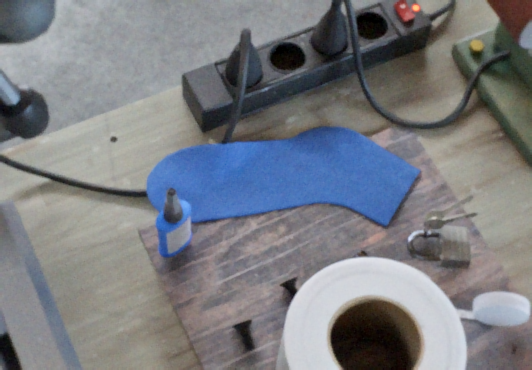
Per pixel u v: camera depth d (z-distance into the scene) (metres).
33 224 0.928
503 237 0.947
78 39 2.085
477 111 1.020
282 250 0.926
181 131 0.989
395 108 1.017
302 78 0.988
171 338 0.878
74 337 0.874
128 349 0.871
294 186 0.958
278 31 2.124
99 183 0.954
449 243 0.913
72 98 2.009
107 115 0.994
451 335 0.780
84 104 2.003
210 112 0.959
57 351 0.646
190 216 0.935
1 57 2.051
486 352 0.885
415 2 1.036
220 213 0.938
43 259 0.910
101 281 0.902
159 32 2.106
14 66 2.041
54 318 0.848
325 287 0.794
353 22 0.936
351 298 0.791
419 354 0.777
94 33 2.095
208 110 0.955
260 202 0.947
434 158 0.988
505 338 0.893
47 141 0.974
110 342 0.873
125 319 0.885
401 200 0.953
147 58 2.070
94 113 1.993
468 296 0.912
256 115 1.003
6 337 0.851
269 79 0.976
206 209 0.940
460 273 0.923
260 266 0.916
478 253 0.935
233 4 2.156
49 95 2.009
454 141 1.000
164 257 0.916
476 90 1.034
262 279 0.910
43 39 2.080
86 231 0.927
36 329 0.653
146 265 0.913
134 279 0.905
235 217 0.941
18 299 0.663
